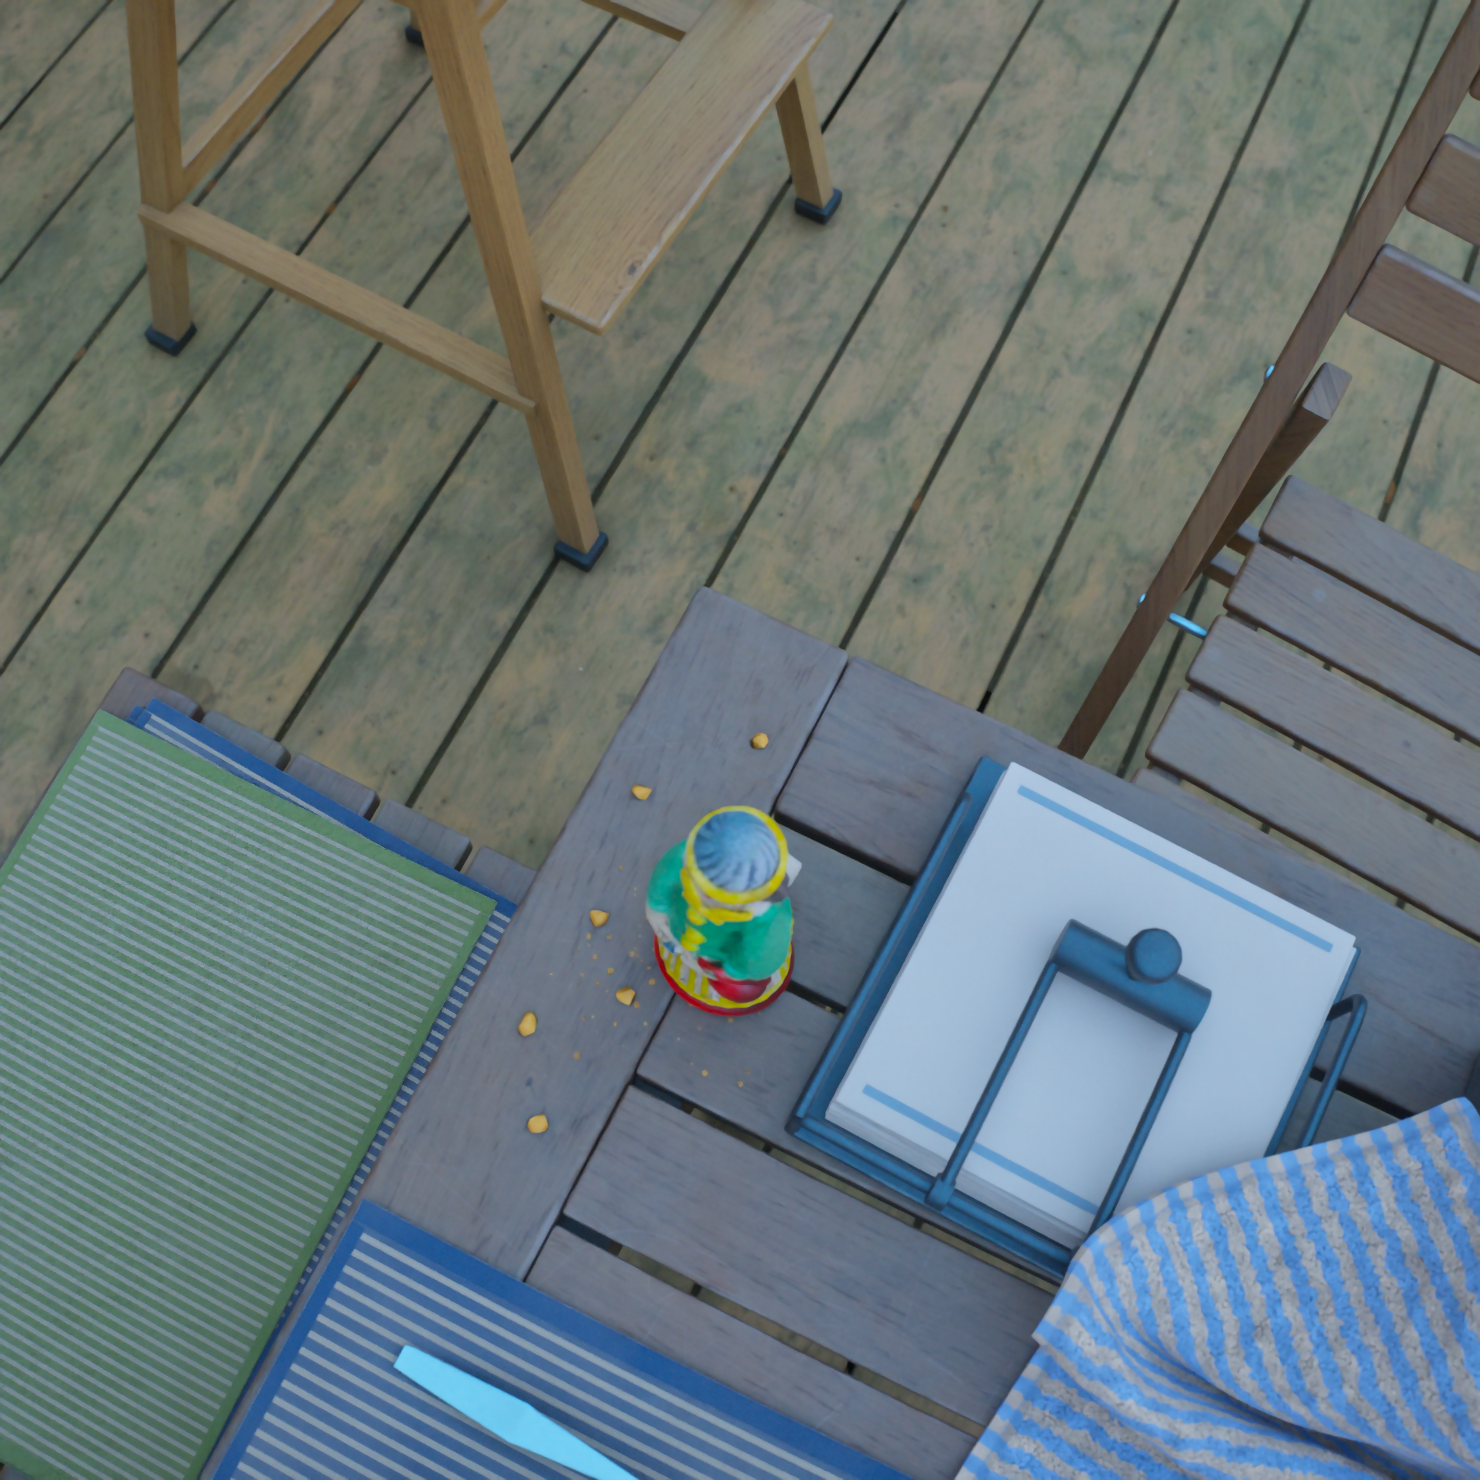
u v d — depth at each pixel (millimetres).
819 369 1655
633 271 1287
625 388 1644
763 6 1392
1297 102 1795
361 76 1796
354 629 1546
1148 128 1776
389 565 1575
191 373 1650
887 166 1751
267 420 1629
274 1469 609
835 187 1740
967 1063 635
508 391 1377
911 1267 642
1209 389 1651
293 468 1614
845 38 1818
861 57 1808
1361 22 1845
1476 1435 507
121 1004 957
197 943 972
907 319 1678
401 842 998
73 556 1574
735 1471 612
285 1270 903
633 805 712
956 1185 645
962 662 1539
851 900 698
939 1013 642
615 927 692
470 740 1508
